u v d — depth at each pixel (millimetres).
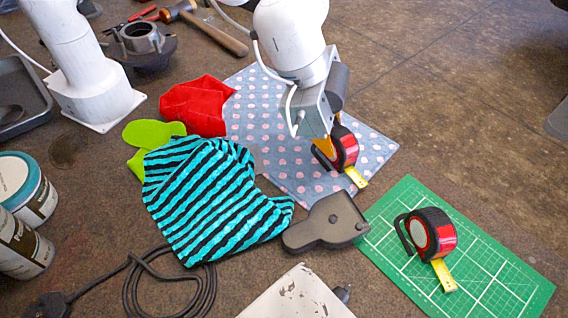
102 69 593
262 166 578
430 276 467
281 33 380
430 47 2442
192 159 514
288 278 404
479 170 1721
